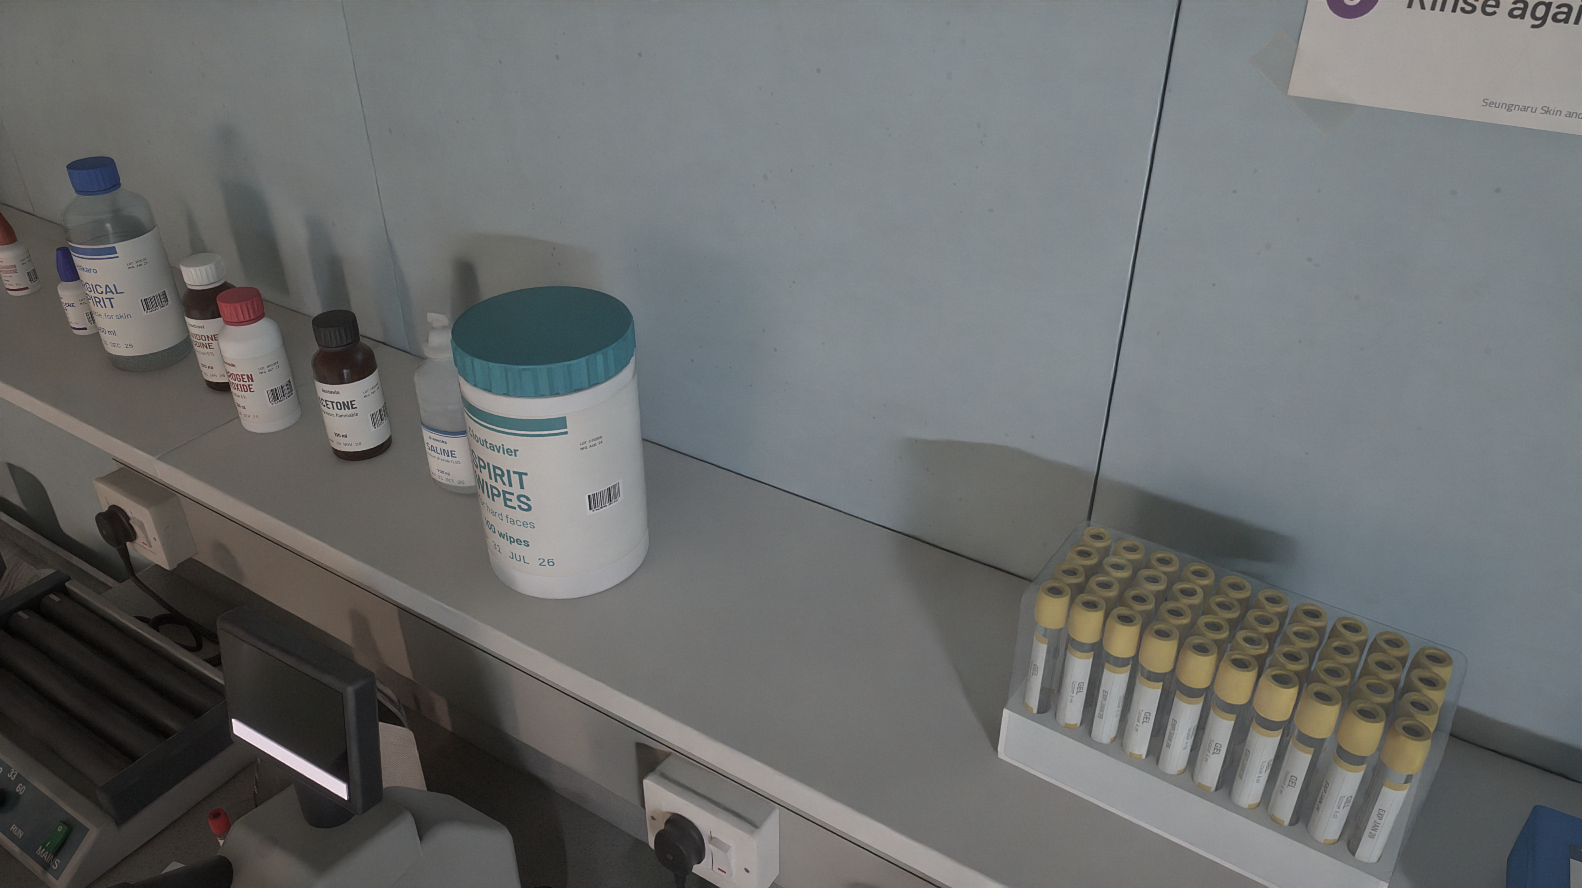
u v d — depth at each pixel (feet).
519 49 2.533
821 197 2.269
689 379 2.706
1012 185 2.033
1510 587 1.869
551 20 2.446
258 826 2.319
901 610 2.328
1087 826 1.873
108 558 5.410
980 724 2.064
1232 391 1.980
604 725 3.294
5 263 3.555
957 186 2.094
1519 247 1.645
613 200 2.582
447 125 2.773
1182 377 2.019
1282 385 1.927
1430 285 1.732
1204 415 2.028
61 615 4.300
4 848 3.699
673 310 2.633
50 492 5.441
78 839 3.534
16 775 3.726
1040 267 2.075
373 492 2.691
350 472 2.763
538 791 3.885
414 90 2.781
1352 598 2.030
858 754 2.006
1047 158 1.975
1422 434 1.837
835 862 2.968
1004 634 2.266
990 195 2.065
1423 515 1.894
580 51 2.440
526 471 2.183
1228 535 2.109
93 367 3.217
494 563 2.393
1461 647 1.960
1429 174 1.666
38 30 3.617
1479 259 1.680
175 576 4.869
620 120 2.465
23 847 3.590
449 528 2.570
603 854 3.669
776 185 2.316
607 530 2.303
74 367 3.217
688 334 2.641
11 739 3.903
